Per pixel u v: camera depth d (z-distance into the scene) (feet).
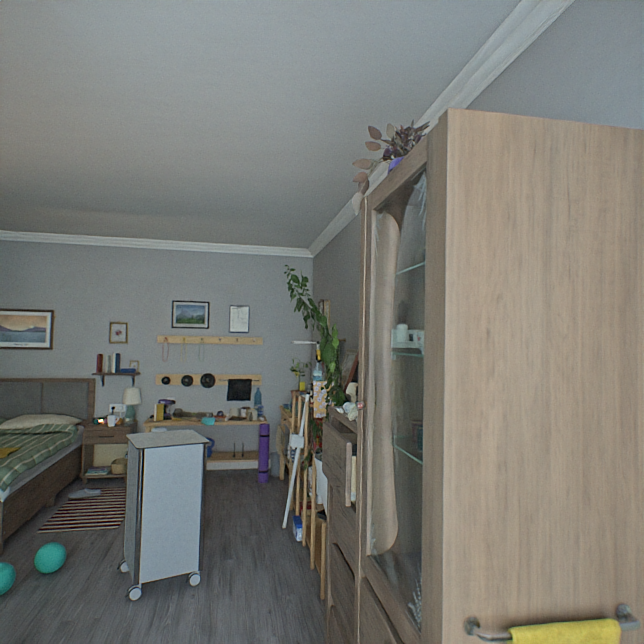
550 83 5.053
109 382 17.803
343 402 9.505
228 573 10.298
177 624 8.460
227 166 10.167
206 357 18.492
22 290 17.352
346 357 12.865
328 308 15.891
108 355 17.547
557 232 3.048
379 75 6.590
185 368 18.331
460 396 2.887
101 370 17.669
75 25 5.705
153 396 18.079
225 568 10.518
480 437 2.903
